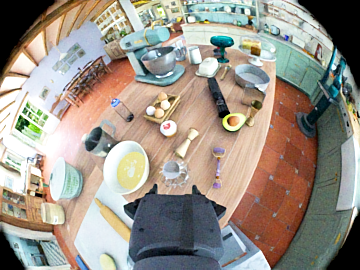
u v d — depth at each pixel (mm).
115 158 452
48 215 352
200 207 134
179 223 103
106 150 465
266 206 954
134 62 613
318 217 402
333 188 343
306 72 834
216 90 470
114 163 451
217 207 165
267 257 671
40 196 1854
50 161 2567
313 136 941
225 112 459
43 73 1724
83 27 1827
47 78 2025
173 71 630
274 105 1356
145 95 653
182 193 395
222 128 449
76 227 434
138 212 120
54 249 1238
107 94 2642
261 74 479
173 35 3779
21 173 1575
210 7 1116
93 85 3482
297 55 749
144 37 384
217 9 1103
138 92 688
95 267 313
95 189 494
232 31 1292
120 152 456
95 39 2736
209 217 115
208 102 515
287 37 685
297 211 767
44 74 1794
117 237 376
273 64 533
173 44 736
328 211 290
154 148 492
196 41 1944
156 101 557
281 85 1450
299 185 877
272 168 1085
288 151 1078
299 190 855
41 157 3020
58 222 414
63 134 2779
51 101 2706
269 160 1129
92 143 490
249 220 958
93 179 520
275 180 1025
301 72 942
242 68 520
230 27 1227
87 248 370
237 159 389
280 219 828
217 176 374
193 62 666
